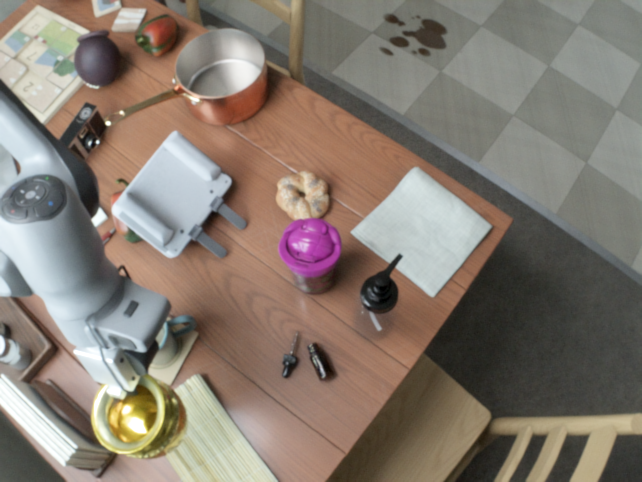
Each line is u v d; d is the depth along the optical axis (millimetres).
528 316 1663
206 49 1047
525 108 1951
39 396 773
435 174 995
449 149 1878
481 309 1672
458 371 1602
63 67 1079
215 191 937
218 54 1073
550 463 806
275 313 900
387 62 2023
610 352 1616
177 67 990
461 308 1674
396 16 2115
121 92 1069
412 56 2035
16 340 869
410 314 899
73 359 868
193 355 873
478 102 1957
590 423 757
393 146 1017
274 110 1047
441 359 1616
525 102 1961
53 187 496
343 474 1083
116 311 567
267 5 1351
